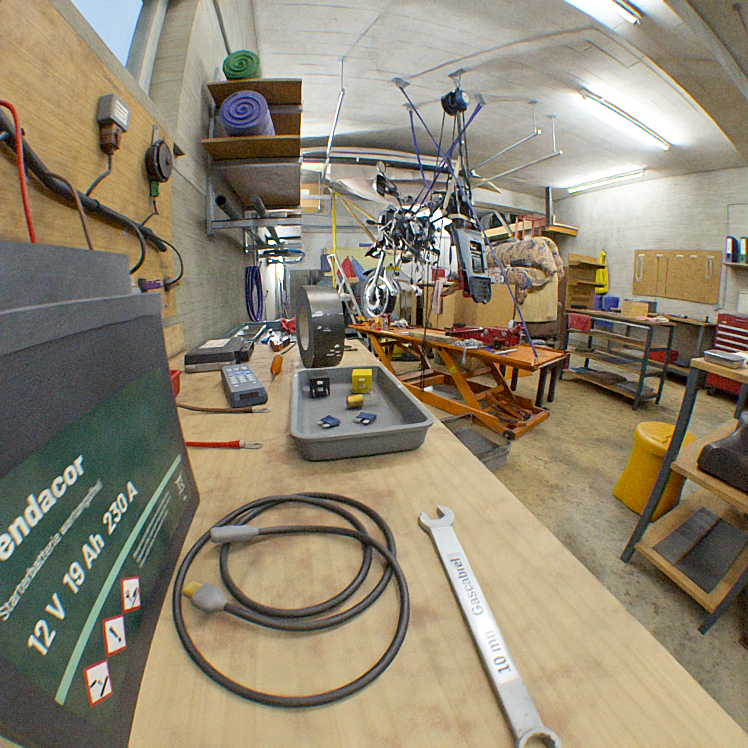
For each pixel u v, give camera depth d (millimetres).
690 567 670
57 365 73
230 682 78
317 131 2998
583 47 1240
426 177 3432
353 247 5929
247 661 92
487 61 1670
